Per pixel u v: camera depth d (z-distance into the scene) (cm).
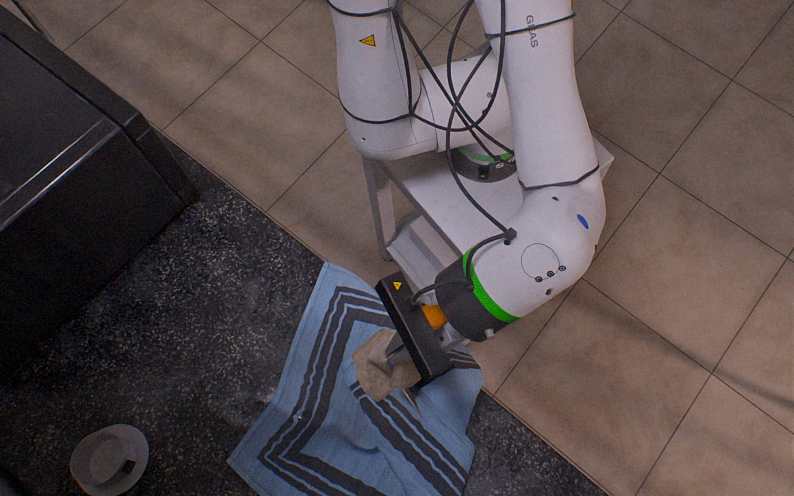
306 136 225.9
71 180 98.9
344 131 227.0
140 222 117.6
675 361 203.3
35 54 104.1
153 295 121.0
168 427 113.6
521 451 113.5
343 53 106.0
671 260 214.2
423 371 86.4
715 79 237.7
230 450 112.5
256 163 222.0
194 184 128.5
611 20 245.3
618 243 215.7
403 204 218.3
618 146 227.7
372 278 209.5
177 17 240.6
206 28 239.4
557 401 198.3
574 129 95.5
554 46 92.7
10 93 101.5
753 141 229.6
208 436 113.2
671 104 233.8
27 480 110.7
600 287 210.5
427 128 119.3
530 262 85.8
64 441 112.6
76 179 99.5
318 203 217.7
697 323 207.5
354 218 216.2
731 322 207.9
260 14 242.1
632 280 211.6
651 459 193.7
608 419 197.0
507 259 87.1
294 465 111.0
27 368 116.4
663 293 210.4
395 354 100.1
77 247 108.8
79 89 102.3
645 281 211.6
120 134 101.0
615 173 224.2
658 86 236.2
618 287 210.6
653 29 244.3
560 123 94.8
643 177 223.9
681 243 216.3
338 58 108.7
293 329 119.4
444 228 136.6
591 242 87.7
